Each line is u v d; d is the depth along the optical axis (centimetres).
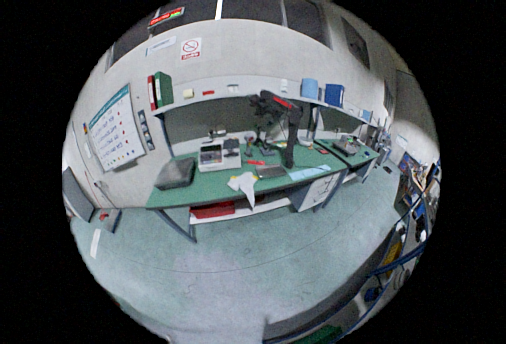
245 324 26.8
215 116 93.4
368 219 100.9
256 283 69.4
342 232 100.7
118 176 83.2
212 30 32.8
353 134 158.0
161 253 80.1
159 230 106.2
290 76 82.7
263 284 68.1
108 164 62.7
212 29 31.8
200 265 81.4
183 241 102.0
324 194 103.0
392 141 237.5
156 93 43.5
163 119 75.2
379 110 133.3
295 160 89.3
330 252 84.0
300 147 111.8
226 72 70.3
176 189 62.8
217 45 48.0
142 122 68.1
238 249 101.8
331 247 88.9
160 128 82.0
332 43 42.2
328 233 105.5
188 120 87.2
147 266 56.6
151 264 61.8
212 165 75.3
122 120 51.5
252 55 62.7
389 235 55.5
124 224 90.0
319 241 99.7
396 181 151.7
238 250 100.8
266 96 56.5
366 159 96.9
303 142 114.8
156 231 103.5
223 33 38.7
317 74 81.6
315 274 67.5
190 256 88.0
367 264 46.5
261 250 100.6
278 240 109.3
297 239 107.4
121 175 85.4
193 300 43.5
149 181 111.4
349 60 56.9
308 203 101.8
